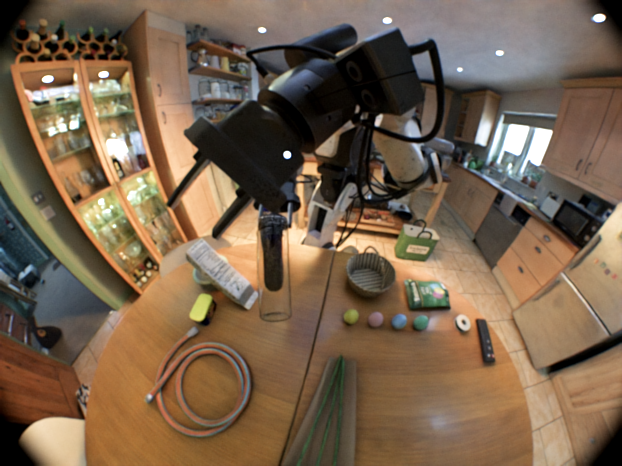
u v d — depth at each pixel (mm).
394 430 182
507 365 213
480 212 1636
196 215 1536
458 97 2164
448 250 1689
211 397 234
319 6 682
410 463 110
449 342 337
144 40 409
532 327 563
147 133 925
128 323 323
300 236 1920
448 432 142
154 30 409
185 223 1532
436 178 273
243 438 170
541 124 738
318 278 572
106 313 790
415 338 371
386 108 69
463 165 2063
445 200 2649
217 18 654
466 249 1686
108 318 762
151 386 203
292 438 183
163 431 126
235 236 1901
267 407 239
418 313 437
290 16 816
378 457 137
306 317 450
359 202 2065
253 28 941
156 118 829
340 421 208
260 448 157
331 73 109
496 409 134
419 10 516
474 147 2182
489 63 764
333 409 240
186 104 1038
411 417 199
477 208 1703
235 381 281
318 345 380
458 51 849
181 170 1233
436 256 1617
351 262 554
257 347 365
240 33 985
